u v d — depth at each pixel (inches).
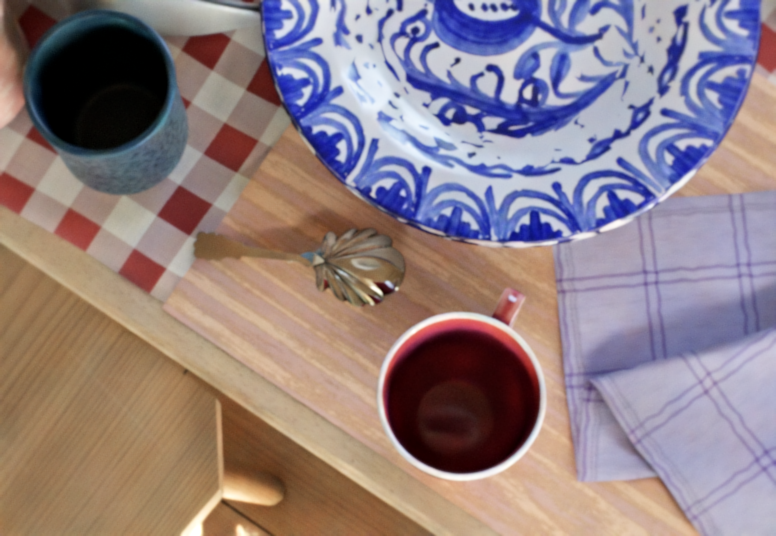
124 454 54.42
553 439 42.54
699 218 43.47
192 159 43.88
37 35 44.48
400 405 41.92
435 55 43.86
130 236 43.51
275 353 42.94
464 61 43.82
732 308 43.06
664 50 43.60
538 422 39.73
